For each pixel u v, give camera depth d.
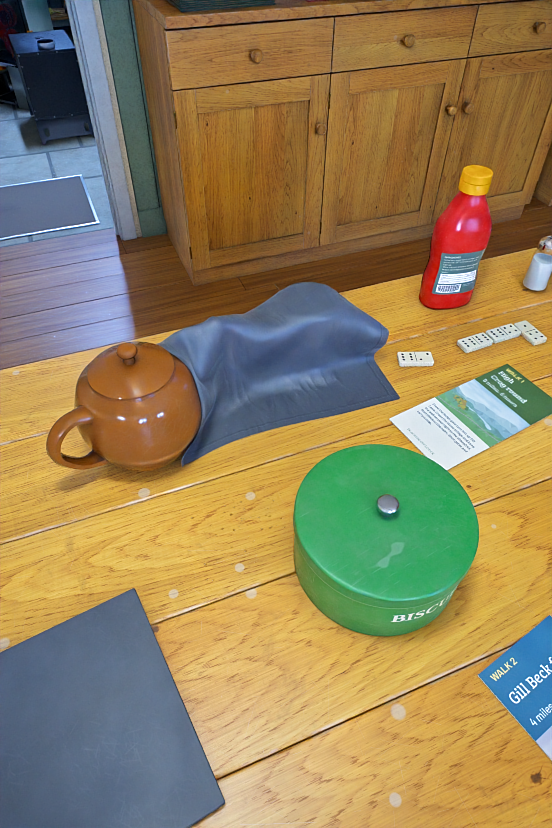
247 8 1.641
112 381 0.575
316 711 0.479
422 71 1.961
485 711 0.481
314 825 0.425
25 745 0.451
